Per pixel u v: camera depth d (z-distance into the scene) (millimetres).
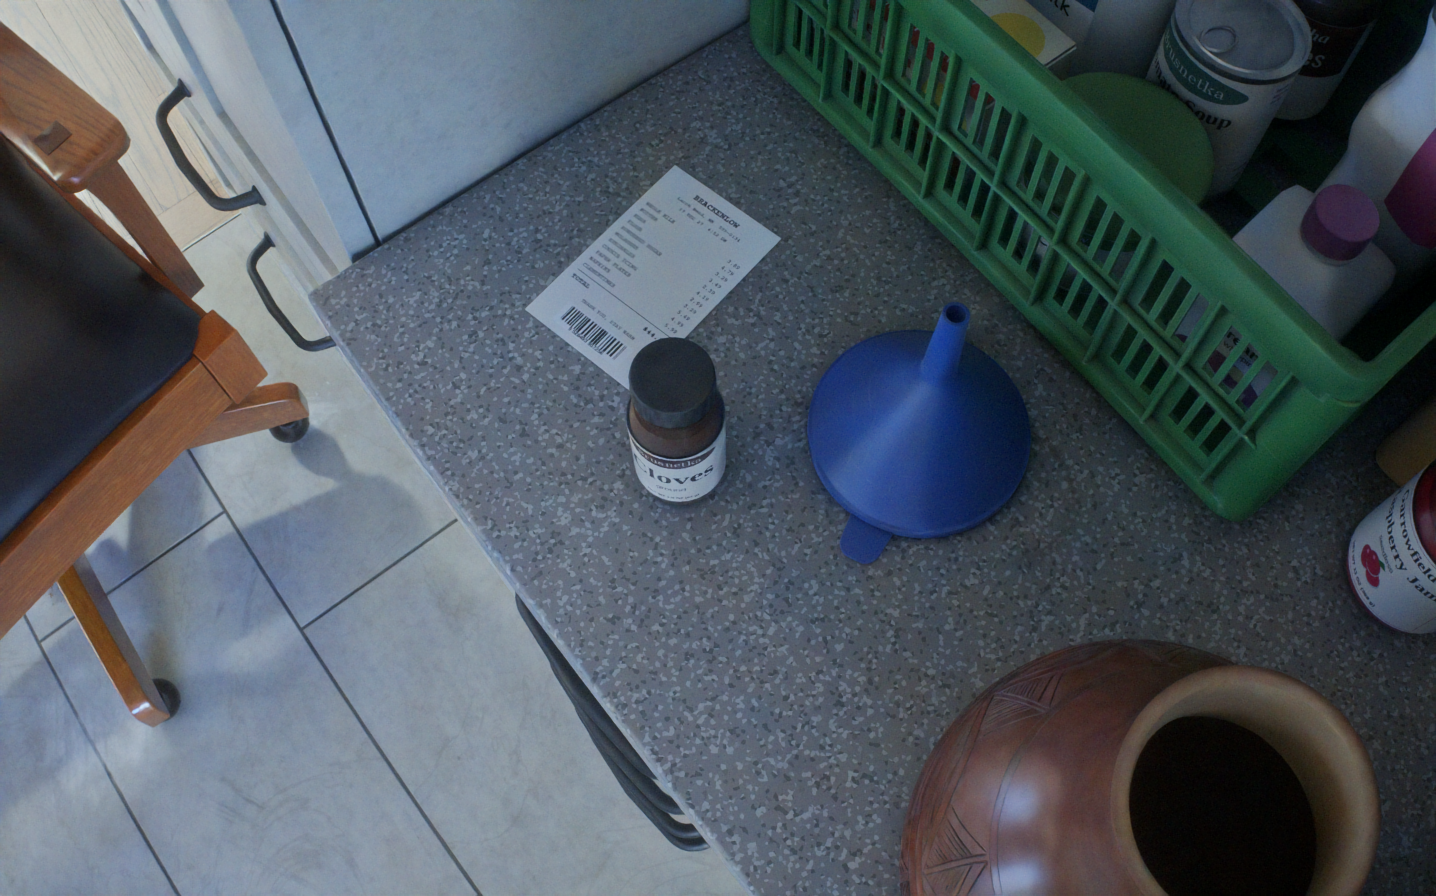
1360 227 528
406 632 1542
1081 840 404
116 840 1428
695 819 579
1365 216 530
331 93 592
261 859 1425
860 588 624
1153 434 634
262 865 1422
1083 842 403
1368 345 669
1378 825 367
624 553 630
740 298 689
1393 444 633
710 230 706
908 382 596
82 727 1484
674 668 607
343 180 649
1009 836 438
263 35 538
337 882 1417
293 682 1514
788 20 703
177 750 1475
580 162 725
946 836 464
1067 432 659
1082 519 640
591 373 670
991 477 625
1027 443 647
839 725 597
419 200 701
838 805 581
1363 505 644
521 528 635
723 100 744
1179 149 623
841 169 725
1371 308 566
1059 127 547
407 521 1601
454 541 1591
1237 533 637
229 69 750
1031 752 451
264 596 1557
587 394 665
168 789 1455
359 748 1483
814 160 727
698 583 624
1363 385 485
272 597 1557
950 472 612
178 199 1801
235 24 528
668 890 1422
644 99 744
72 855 1418
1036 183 601
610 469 648
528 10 640
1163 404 622
